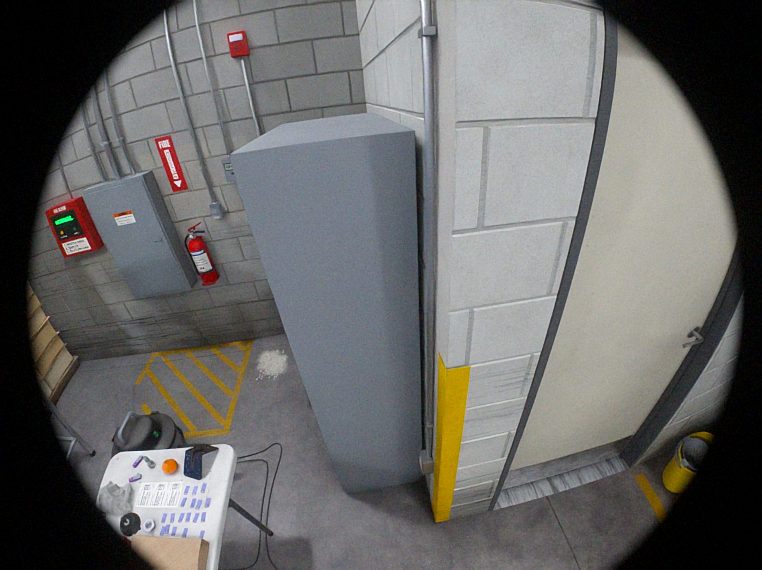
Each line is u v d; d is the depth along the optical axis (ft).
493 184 1.935
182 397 7.796
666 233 2.727
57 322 8.226
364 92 6.437
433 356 3.338
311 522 5.223
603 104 1.724
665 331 3.585
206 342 9.455
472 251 2.185
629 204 2.495
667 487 4.800
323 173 2.494
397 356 3.760
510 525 4.903
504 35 1.479
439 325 2.851
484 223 2.077
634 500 4.832
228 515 5.339
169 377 8.423
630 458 5.321
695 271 3.087
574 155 1.892
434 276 2.767
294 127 3.767
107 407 7.553
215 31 5.348
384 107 4.243
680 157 2.297
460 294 2.381
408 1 2.139
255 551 4.817
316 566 4.618
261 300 8.932
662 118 2.094
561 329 3.221
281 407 7.391
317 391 3.903
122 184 6.190
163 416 5.655
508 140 1.794
